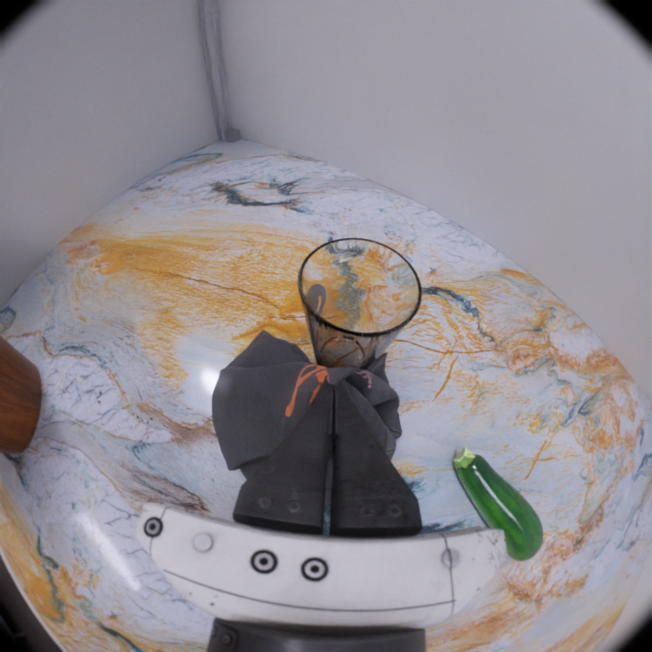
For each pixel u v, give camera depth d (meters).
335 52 0.307
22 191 0.264
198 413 0.270
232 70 0.447
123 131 0.408
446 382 0.296
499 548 0.051
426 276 0.378
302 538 0.059
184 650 0.111
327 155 0.534
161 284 0.359
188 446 0.250
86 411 0.255
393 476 0.087
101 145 0.384
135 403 0.269
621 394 0.274
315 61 0.342
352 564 0.051
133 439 0.247
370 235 0.418
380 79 0.316
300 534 0.072
